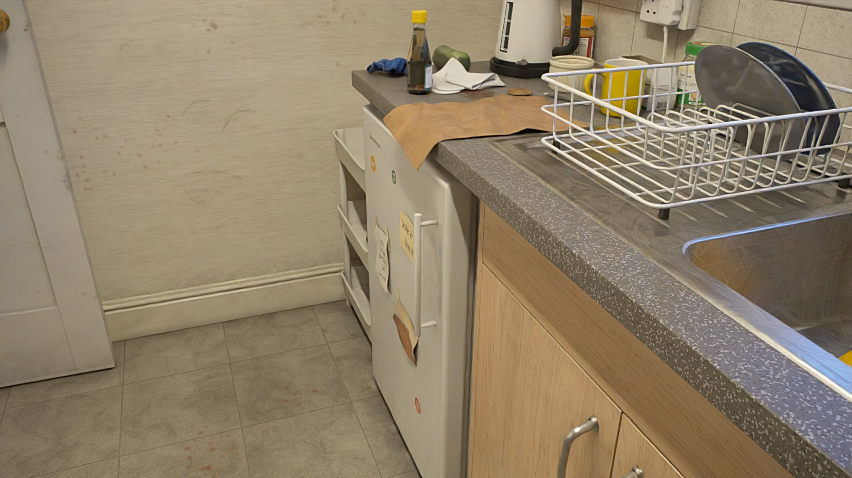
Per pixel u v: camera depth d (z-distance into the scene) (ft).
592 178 3.208
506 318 3.508
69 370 6.509
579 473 3.015
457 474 4.773
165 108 6.317
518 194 3.008
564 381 3.015
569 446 2.806
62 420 5.995
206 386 6.430
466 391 4.511
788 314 2.953
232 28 6.226
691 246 2.589
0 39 5.156
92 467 5.497
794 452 1.668
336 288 7.758
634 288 2.270
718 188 2.791
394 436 5.839
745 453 2.013
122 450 5.670
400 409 5.553
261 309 7.527
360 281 7.727
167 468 5.492
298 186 7.120
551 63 4.669
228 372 6.624
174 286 7.106
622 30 5.188
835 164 3.223
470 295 4.170
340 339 7.141
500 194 3.039
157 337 7.153
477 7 6.977
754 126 2.689
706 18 4.365
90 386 6.420
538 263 3.076
